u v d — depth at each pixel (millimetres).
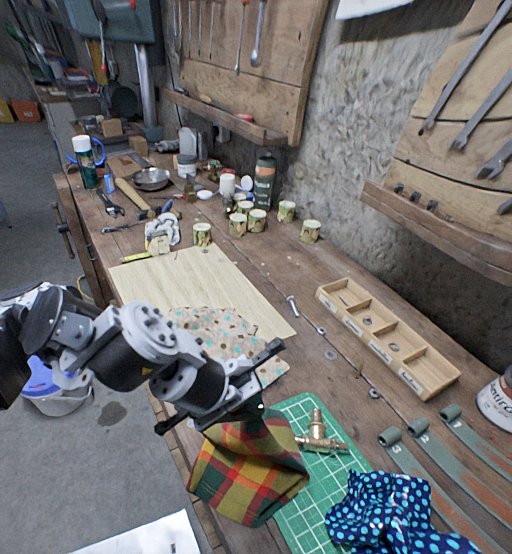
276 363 625
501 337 608
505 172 497
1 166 3843
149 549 749
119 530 1180
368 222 812
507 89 490
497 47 497
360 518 415
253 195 1054
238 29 927
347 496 427
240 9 903
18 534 1155
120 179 1178
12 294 362
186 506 1247
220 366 307
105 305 1737
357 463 494
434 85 544
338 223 906
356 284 754
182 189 1189
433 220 519
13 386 292
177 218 1025
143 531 777
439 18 586
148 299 756
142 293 771
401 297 777
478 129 511
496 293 589
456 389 592
